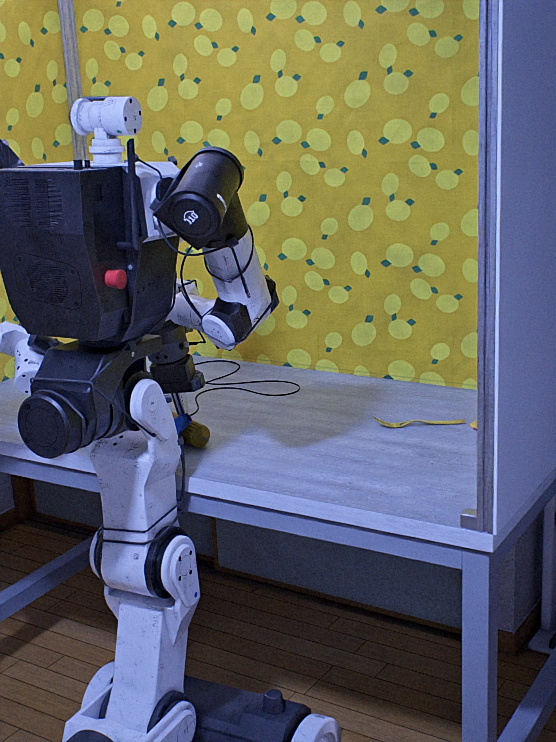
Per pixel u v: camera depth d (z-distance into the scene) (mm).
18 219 1869
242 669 2874
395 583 3046
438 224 2495
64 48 2871
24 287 1835
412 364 2631
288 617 3122
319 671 2846
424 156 2467
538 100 1755
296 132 2619
